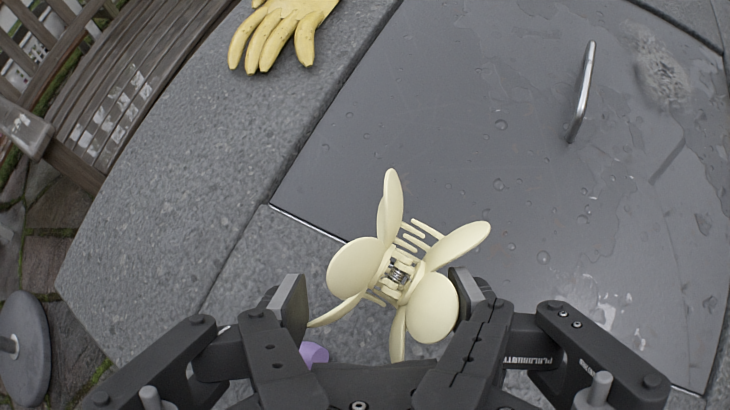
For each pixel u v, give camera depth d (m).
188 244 0.308
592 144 0.285
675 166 0.261
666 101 0.286
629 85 0.300
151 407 0.074
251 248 0.296
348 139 0.327
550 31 0.339
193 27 0.813
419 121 0.322
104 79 0.866
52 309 1.097
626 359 0.073
